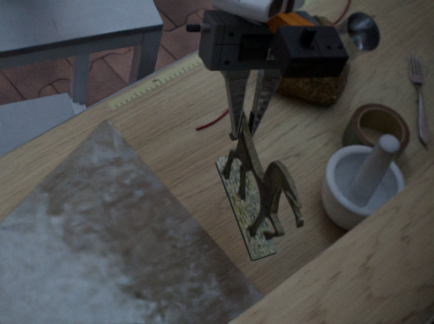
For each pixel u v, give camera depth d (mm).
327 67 751
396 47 1351
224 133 1196
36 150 1140
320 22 1240
